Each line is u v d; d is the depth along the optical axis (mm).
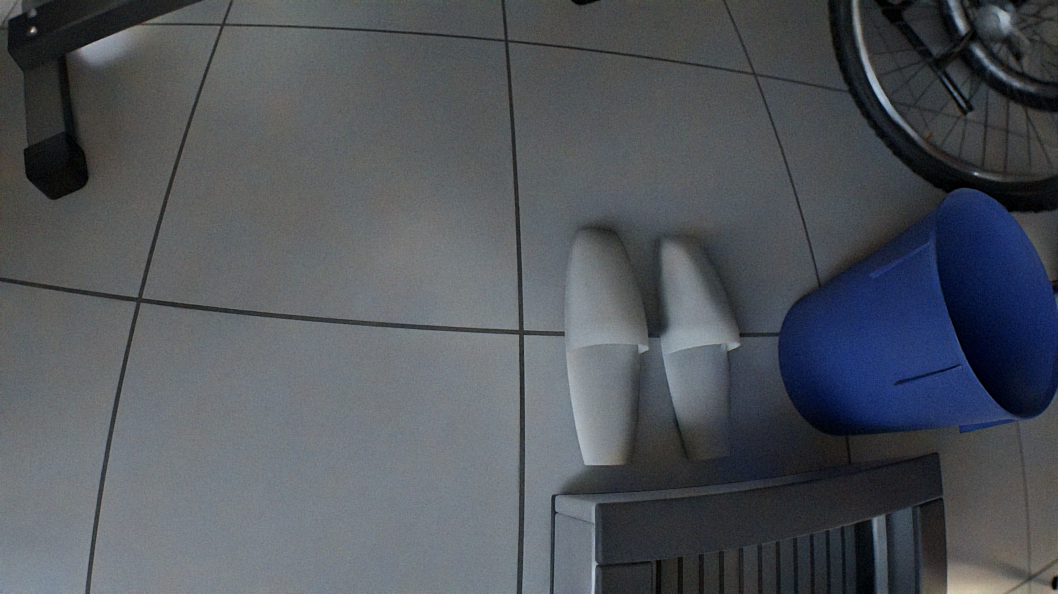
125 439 499
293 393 534
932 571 310
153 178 651
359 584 445
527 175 672
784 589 394
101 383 525
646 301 594
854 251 632
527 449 513
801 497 363
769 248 632
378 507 482
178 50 758
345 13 802
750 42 823
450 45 776
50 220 617
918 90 810
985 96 831
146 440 500
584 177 674
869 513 348
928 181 653
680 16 840
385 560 457
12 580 410
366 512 480
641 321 520
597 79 757
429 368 553
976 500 443
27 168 587
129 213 626
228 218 629
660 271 588
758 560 411
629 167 684
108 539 447
